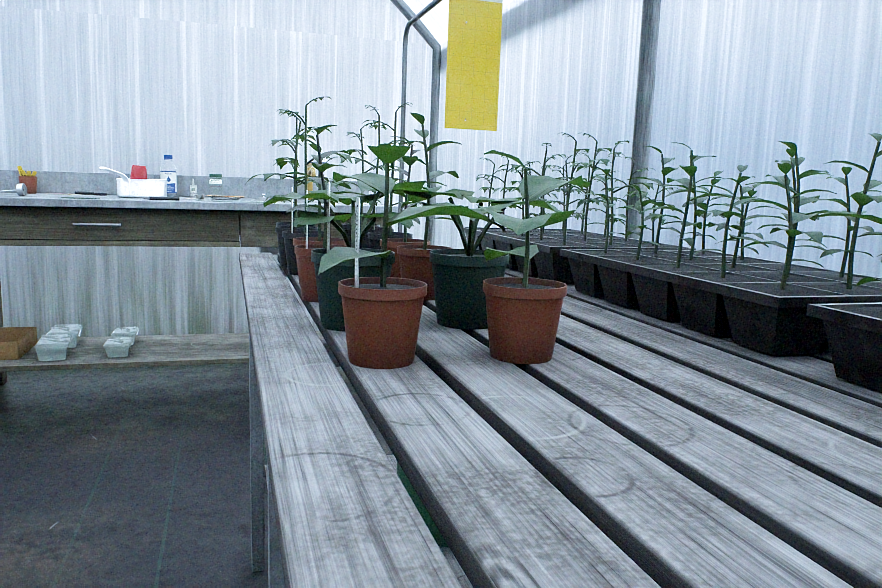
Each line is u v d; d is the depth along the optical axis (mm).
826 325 704
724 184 1597
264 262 1512
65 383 3229
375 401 586
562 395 654
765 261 1190
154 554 1804
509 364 723
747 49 1517
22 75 3186
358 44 3607
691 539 370
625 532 382
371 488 418
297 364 692
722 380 709
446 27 3463
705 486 456
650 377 692
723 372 721
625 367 727
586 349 803
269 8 3453
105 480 2225
